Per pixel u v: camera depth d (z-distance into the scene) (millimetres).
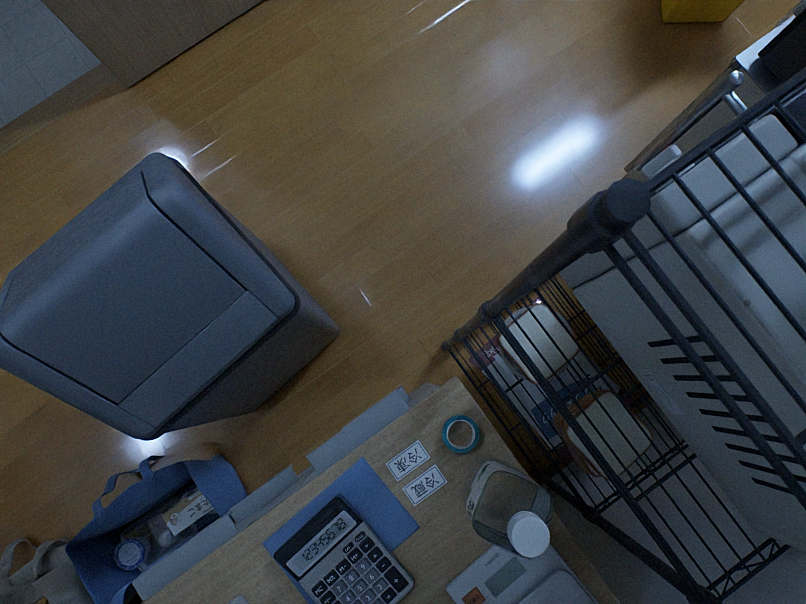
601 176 1617
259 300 884
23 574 1380
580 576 662
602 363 1460
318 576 654
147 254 759
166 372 858
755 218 380
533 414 1352
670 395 580
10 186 1637
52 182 1637
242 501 1111
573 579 633
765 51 957
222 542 727
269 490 1113
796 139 395
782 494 496
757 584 680
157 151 1645
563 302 1480
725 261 376
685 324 459
